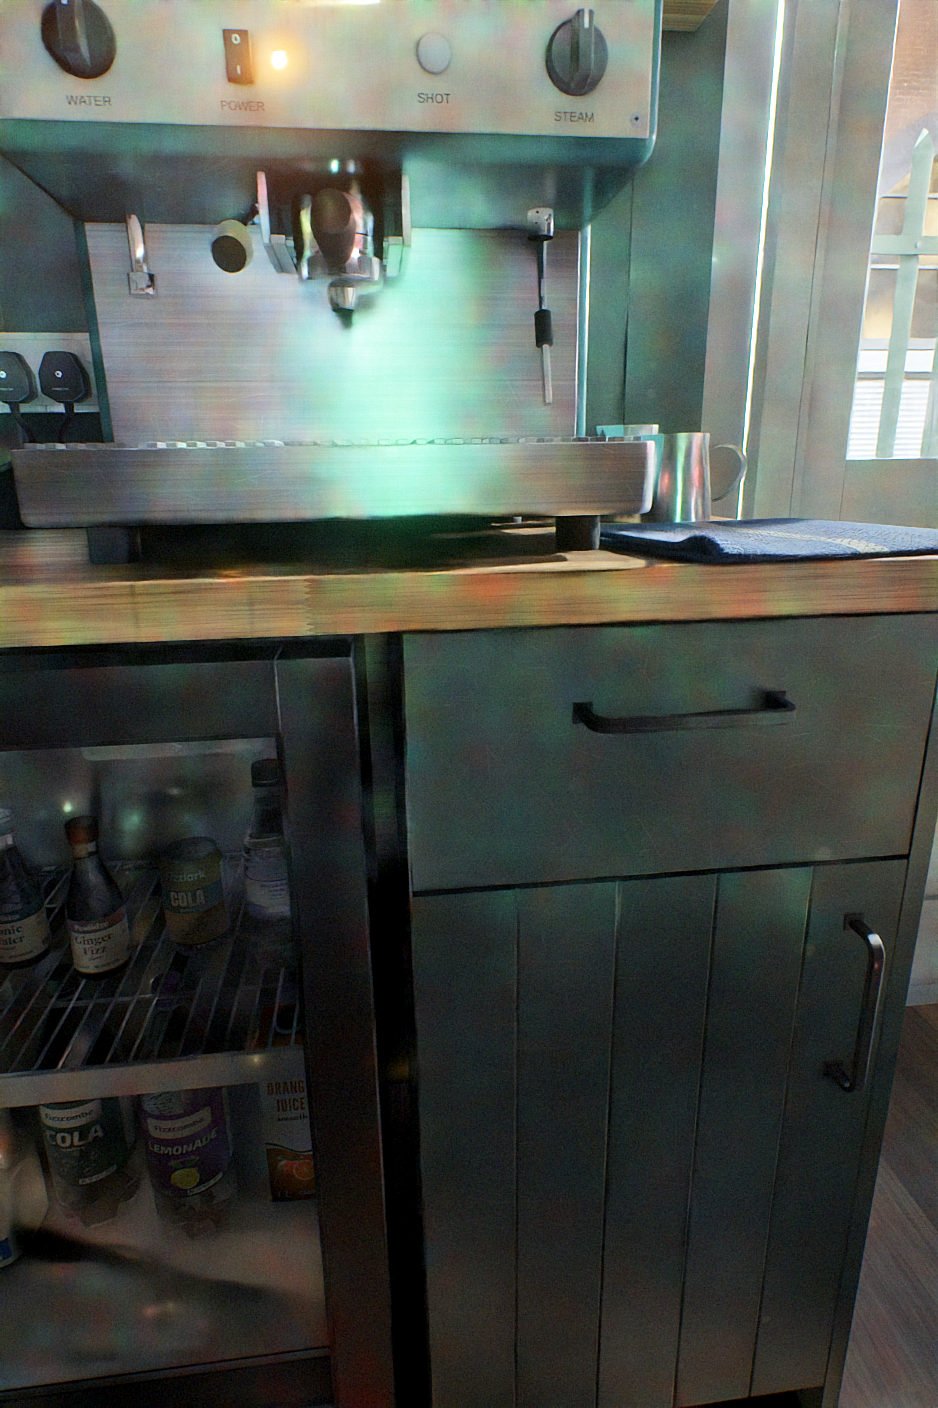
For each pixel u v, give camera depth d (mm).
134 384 688
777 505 1161
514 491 549
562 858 578
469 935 587
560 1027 621
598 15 508
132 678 495
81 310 910
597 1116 651
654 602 516
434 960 590
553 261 701
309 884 549
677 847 587
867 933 604
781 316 1086
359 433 722
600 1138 658
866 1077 674
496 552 610
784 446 1137
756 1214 704
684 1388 757
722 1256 713
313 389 707
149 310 674
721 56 915
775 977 632
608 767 562
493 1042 617
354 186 558
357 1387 691
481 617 505
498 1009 609
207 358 689
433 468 538
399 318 699
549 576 503
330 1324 672
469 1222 666
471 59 506
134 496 520
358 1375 687
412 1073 872
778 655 553
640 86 522
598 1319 719
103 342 676
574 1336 720
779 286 1074
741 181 1074
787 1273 730
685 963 618
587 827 574
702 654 546
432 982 595
